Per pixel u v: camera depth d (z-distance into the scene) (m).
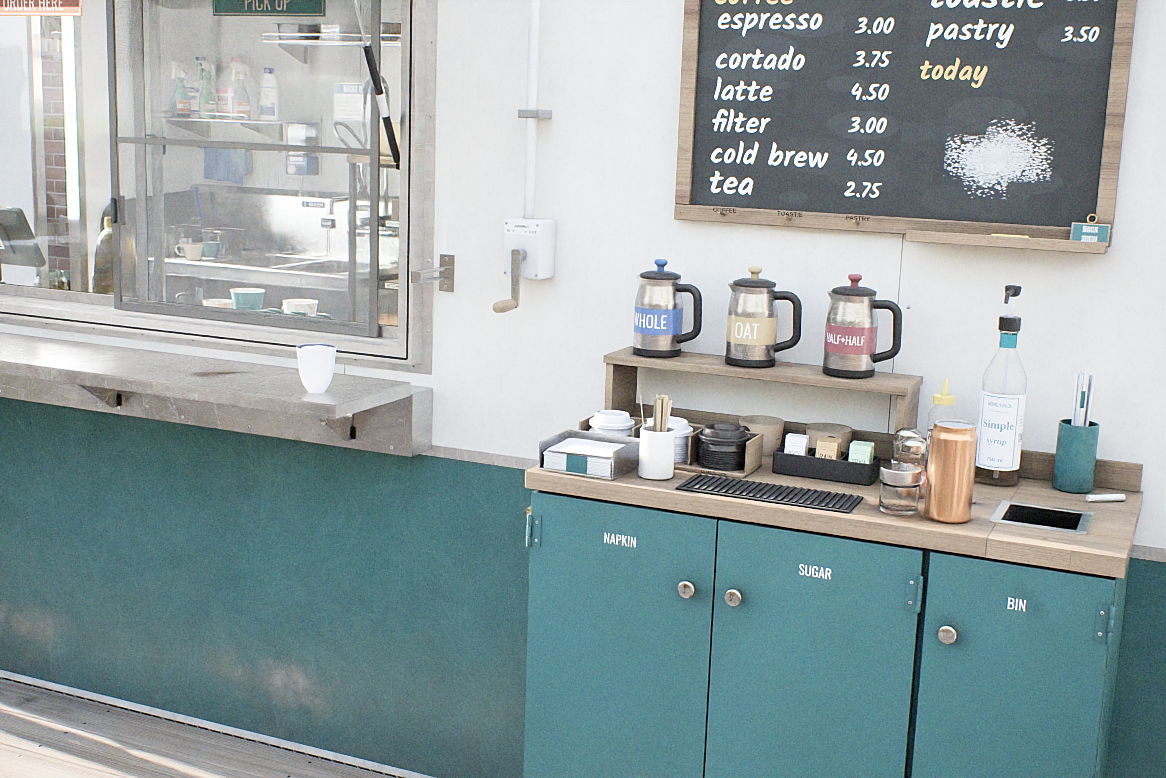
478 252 3.024
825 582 2.342
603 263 2.910
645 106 2.820
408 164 3.008
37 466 3.642
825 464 2.534
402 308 3.071
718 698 2.455
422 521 3.188
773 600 2.384
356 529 3.266
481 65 2.952
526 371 3.022
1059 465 2.516
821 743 2.390
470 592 3.166
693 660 2.463
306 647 3.379
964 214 2.588
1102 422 2.560
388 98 5.699
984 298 2.611
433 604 3.211
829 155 2.672
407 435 3.062
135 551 3.551
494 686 3.179
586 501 2.499
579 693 2.566
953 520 2.284
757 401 2.822
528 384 3.025
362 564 3.274
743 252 2.785
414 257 3.044
